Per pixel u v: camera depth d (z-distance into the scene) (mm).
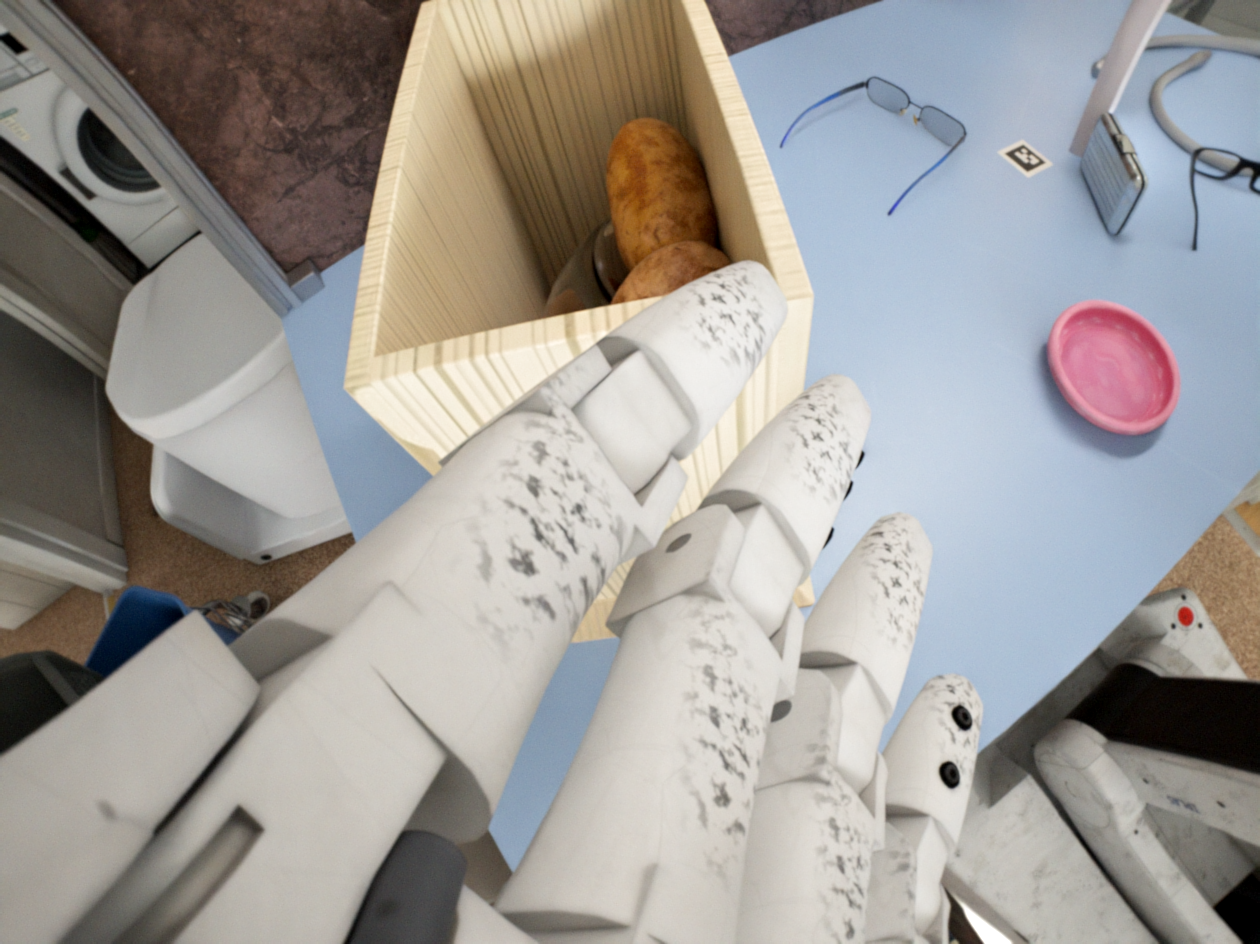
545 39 331
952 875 713
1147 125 597
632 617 56
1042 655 405
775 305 78
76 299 1477
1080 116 614
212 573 1462
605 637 456
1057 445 465
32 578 1409
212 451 1033
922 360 513
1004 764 763
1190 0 1607
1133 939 608
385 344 209
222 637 1043
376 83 535
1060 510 444
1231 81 612
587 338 189
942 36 699
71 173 1586
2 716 795
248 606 1311
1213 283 501
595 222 469
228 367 940
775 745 60
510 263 400
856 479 481
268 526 1409
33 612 1490
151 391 956
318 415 581
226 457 1062
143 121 410
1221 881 633
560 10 316
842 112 651
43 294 1342
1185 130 588
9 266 1256
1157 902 576
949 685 81
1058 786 682
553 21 322
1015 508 451
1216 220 531
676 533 67
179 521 1180
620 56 348
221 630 1065
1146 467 444
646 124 336
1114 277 520
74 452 1518
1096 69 630
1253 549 1105
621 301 291
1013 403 486
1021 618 418
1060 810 752
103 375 1541
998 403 488
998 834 696
